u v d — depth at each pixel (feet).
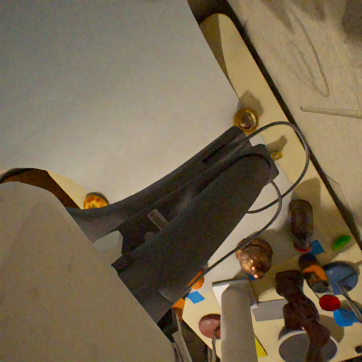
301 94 1.142
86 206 1.920
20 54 0.664
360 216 1.447
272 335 2.318
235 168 0.477
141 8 0.853
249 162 0.485
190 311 2.335
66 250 0.179
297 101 1.268
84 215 0.599
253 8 1.058
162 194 0.608
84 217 0.590
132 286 0.357
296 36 0.828
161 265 0.371
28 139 1.253
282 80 1.295
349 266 1.861
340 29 0.579
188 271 0.381
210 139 1.633
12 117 0.950
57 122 1.281
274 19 0.917
